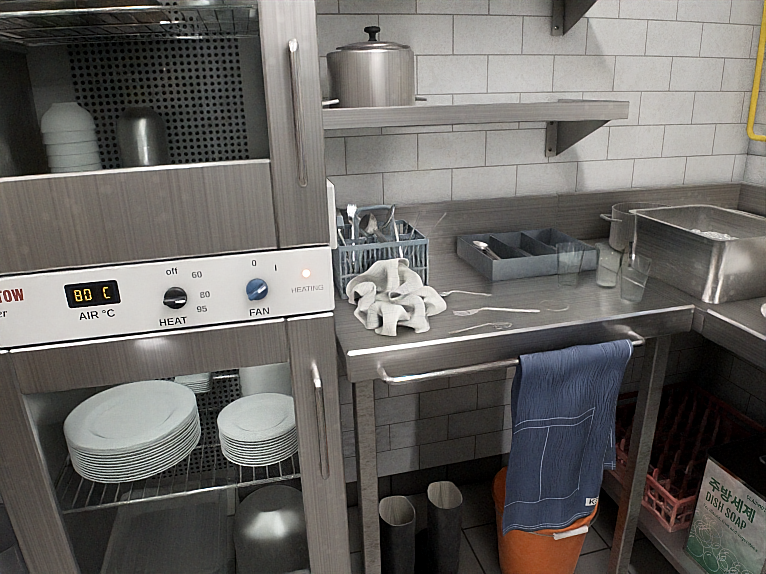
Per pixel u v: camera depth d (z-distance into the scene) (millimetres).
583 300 1225
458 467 1892
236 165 842
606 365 1047
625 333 1111
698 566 1277
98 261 837
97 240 827
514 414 1074
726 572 1194
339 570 1152
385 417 1754
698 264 1191
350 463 1779
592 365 1038
